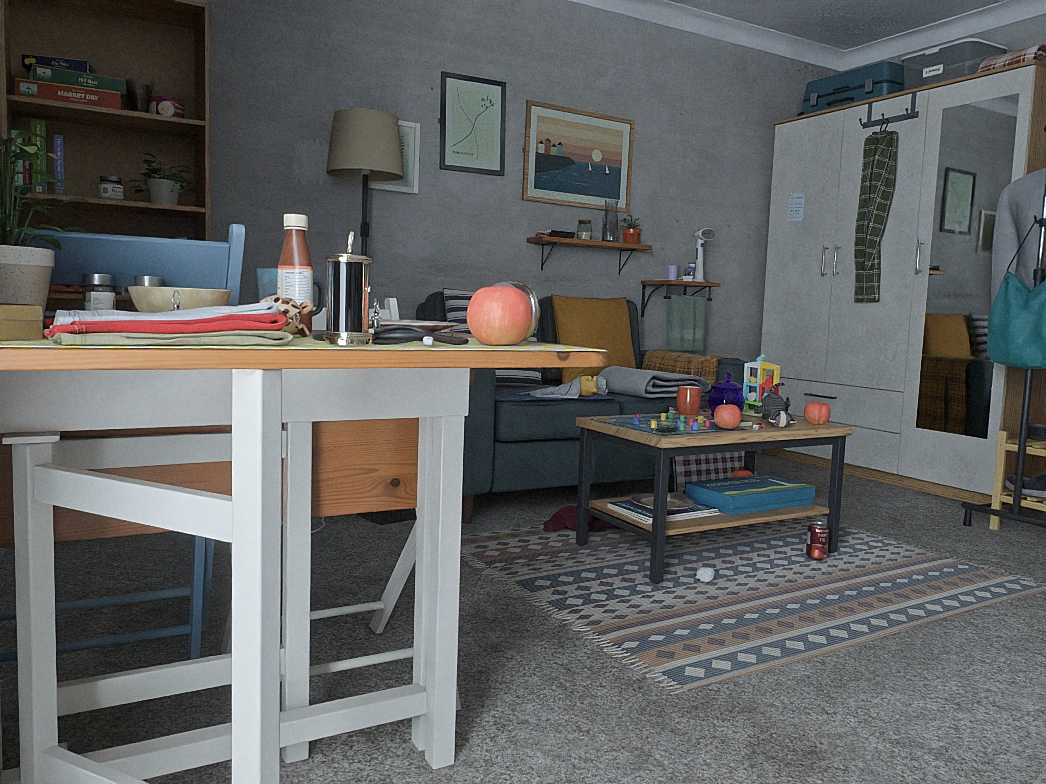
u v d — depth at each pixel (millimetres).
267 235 3249
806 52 4571
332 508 1404
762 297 4625
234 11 3104
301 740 1281
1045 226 2875
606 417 2672
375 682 1675
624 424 2504
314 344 900
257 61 3164
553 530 2841
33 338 789
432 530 1354
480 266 3728
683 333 4100
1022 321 2890
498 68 3671
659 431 2374
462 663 1778
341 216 3388
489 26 3628
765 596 2260
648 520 2418
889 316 3840
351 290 885
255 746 847
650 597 2219
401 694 1371
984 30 4004
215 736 1219
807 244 4260
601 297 4077
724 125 4356
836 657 1882
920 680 1777
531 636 1938
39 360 713
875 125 3885
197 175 3010
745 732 1528
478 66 3622
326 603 2101
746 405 2882
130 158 2961
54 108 2641
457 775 1355
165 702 1561
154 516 899
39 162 2615
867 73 4070
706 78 4263
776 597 2255
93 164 2905
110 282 1147
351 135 3106
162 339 782
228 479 1313
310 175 3308
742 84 4389
